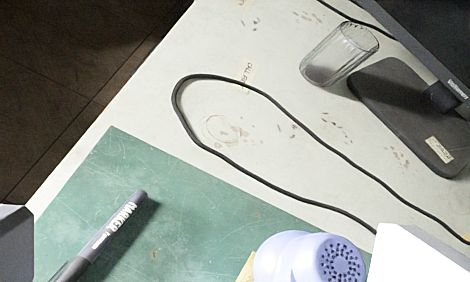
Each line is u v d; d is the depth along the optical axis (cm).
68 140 139.7
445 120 84.0
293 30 80.6
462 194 75.7
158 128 55.2
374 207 64.4
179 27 67.3
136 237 45.9
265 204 55.6
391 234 9.9
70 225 43.6
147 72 59.5
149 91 57.8
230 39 71.1
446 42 70.4
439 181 74.8
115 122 52.9
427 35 71.6
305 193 60.0
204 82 63.2
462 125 85.8
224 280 47.6
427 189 72.2
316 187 61.5
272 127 64.2
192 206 50.9
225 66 67.0
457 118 86.4
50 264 40.9
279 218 55.4
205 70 64.6
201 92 61.8
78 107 147.8
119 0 185.1
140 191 47.5
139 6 188.5
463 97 72.2
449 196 73.7
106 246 44.0
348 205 62.3
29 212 10.0
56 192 45.1
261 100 66.4
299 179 60.9
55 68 152.4
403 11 72.2
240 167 56.7
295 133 65.7
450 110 83.9
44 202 44.0
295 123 66.9
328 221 59.0
